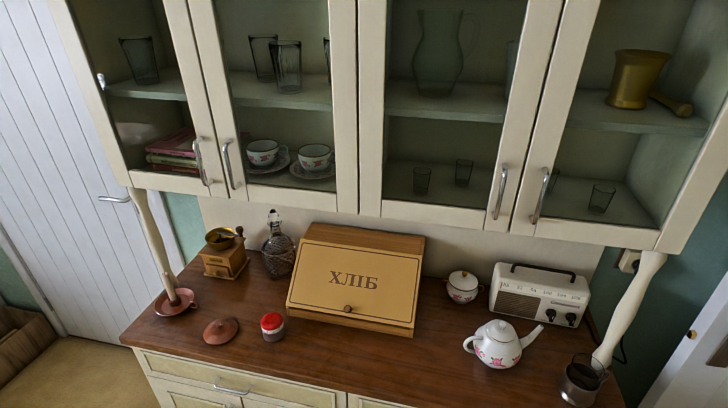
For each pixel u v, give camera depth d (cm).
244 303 117.2
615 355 130.2
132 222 150.6
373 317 105.8
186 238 148.1
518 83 65.0
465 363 99.0
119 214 149.8
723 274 106.4
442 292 121.2
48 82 124.5
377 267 110.3
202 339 105.6
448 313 113.7
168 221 143.5
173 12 72.0
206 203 133.2
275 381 101.5
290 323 110.5
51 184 149.7
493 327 95.2
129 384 184.9
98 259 168.1
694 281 109.5
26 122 135.7
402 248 113.5
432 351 102.2
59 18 78.0
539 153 70.3
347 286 109.7
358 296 108.3
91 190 146.4
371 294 108.0
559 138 68.2
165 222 144.0
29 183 152.3
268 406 110.0
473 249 118.2
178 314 112.5
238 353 101.7
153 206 143.3
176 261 154.4
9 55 122.4
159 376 115.4
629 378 134.2
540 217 77.2
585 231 76.3
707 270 106.9
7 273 190.8
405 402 91.5
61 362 195.4
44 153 141.7
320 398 101.4
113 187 142.8
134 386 184.0
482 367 98.0
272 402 108.3
